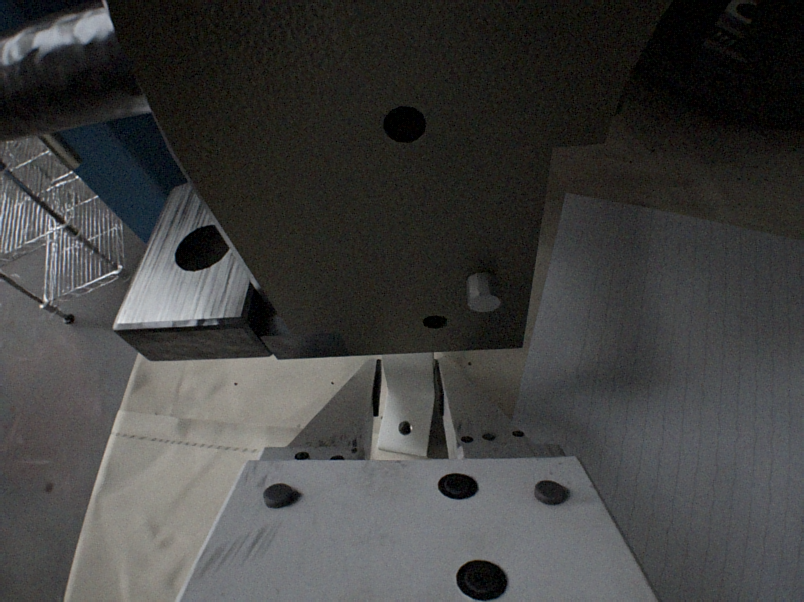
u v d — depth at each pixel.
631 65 0.052
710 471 0.176
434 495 0.094
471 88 0.056
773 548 0.158
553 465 0.102
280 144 0.063
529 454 0.119
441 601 0.069
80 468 1.029
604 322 0.216
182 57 0.053
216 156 0.065
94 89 0.069
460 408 0.152
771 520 0.163
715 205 0.239
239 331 0.105
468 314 0.098
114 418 1.082
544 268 0.235
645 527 0.171
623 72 0.053
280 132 0.061
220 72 0.054
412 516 0.088
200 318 0.105
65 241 1.278
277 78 0.055
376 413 0.171
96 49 0.065
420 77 0.055
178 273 0.115
